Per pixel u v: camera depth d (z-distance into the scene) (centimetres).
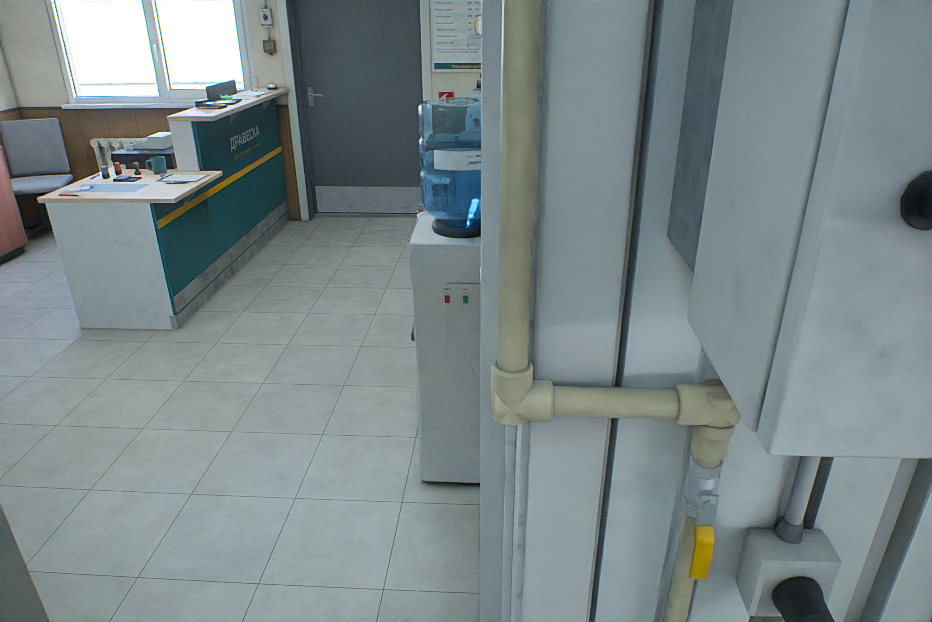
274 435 275.6
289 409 293.6
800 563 58.5
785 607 57.5
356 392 306.5
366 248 490.4
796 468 61.3
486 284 75.4
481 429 84.1
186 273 373.2
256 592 200.8
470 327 216.5
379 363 331.5
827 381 28.3
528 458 60.4
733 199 34.9
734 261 34.6
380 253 480.3
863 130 23.7
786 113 28.3
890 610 66.5
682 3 43.5
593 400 52.7
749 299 32.3
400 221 552.2
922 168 24.2
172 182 361.6
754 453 58.9
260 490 243.9
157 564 210.8
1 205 457.2
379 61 512.7
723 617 68.0
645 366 55.6
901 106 23.3
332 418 287.0
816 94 25.5
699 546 55.6
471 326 216.3
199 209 387.6
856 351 27.6
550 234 49.6
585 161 47.1
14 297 410.0
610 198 48.1
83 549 216.5
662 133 47.3
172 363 332.1
